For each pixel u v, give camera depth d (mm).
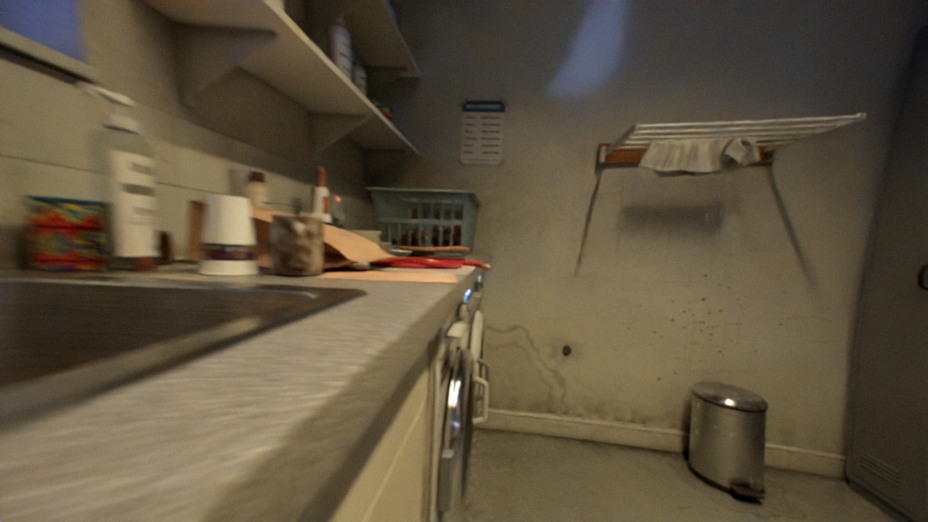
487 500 1542
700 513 1576
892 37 1781
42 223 582
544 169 1953
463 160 1989
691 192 1894
